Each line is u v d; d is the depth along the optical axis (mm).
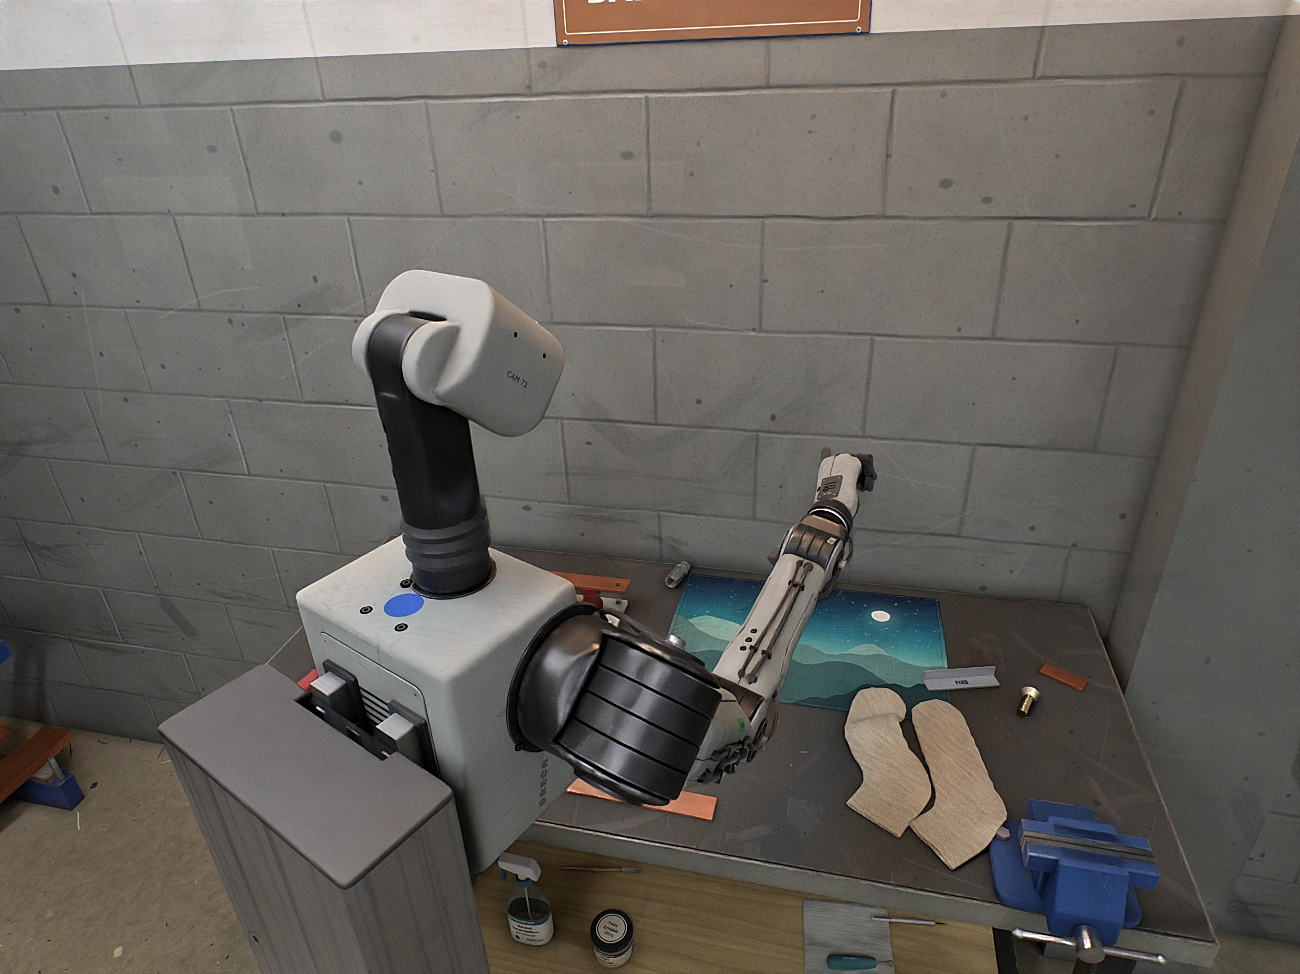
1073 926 970
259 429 1886
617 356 1593
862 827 1162
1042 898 1016
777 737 1318
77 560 2251
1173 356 1359
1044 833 998
